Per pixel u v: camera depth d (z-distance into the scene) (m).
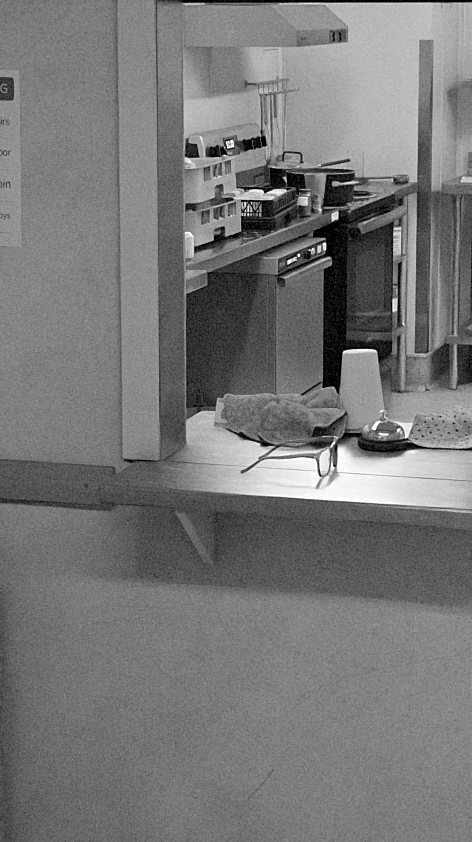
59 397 3.674
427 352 9.286
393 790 3.624
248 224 7.162
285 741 3.667
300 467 3.580
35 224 3.627
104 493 3.463
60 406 3.676
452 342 9.252
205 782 3.727
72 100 3.566
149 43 3.493
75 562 3.723
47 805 3.829
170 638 3.696
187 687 3.704
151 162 3.530
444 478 3.497
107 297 3.613
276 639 3.637
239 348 7.062
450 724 3.572
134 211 3.555
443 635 3.546
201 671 3.690
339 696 3.622
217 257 6.513
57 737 3.798
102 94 3.548
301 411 3.765
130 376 3.612
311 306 7.420
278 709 3.660
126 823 3.789
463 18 9.544
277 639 3.636
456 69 9.548
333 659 3.613
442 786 3.597
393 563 3.549
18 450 3.716
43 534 3.731
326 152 9.231
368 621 3.581
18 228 3.637
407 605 3.555
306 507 3.363
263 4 8.124
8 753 3.833
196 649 3.685
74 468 3.672
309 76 9.191
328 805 3.665
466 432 3.811
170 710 3.721
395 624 3.568
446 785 3.594
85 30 3.536
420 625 3.555
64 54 3.555
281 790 3.687
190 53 8.064
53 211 3.613
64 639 3.757
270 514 3.384
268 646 3.644
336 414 3.793
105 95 3.547
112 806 3.791
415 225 9.174
